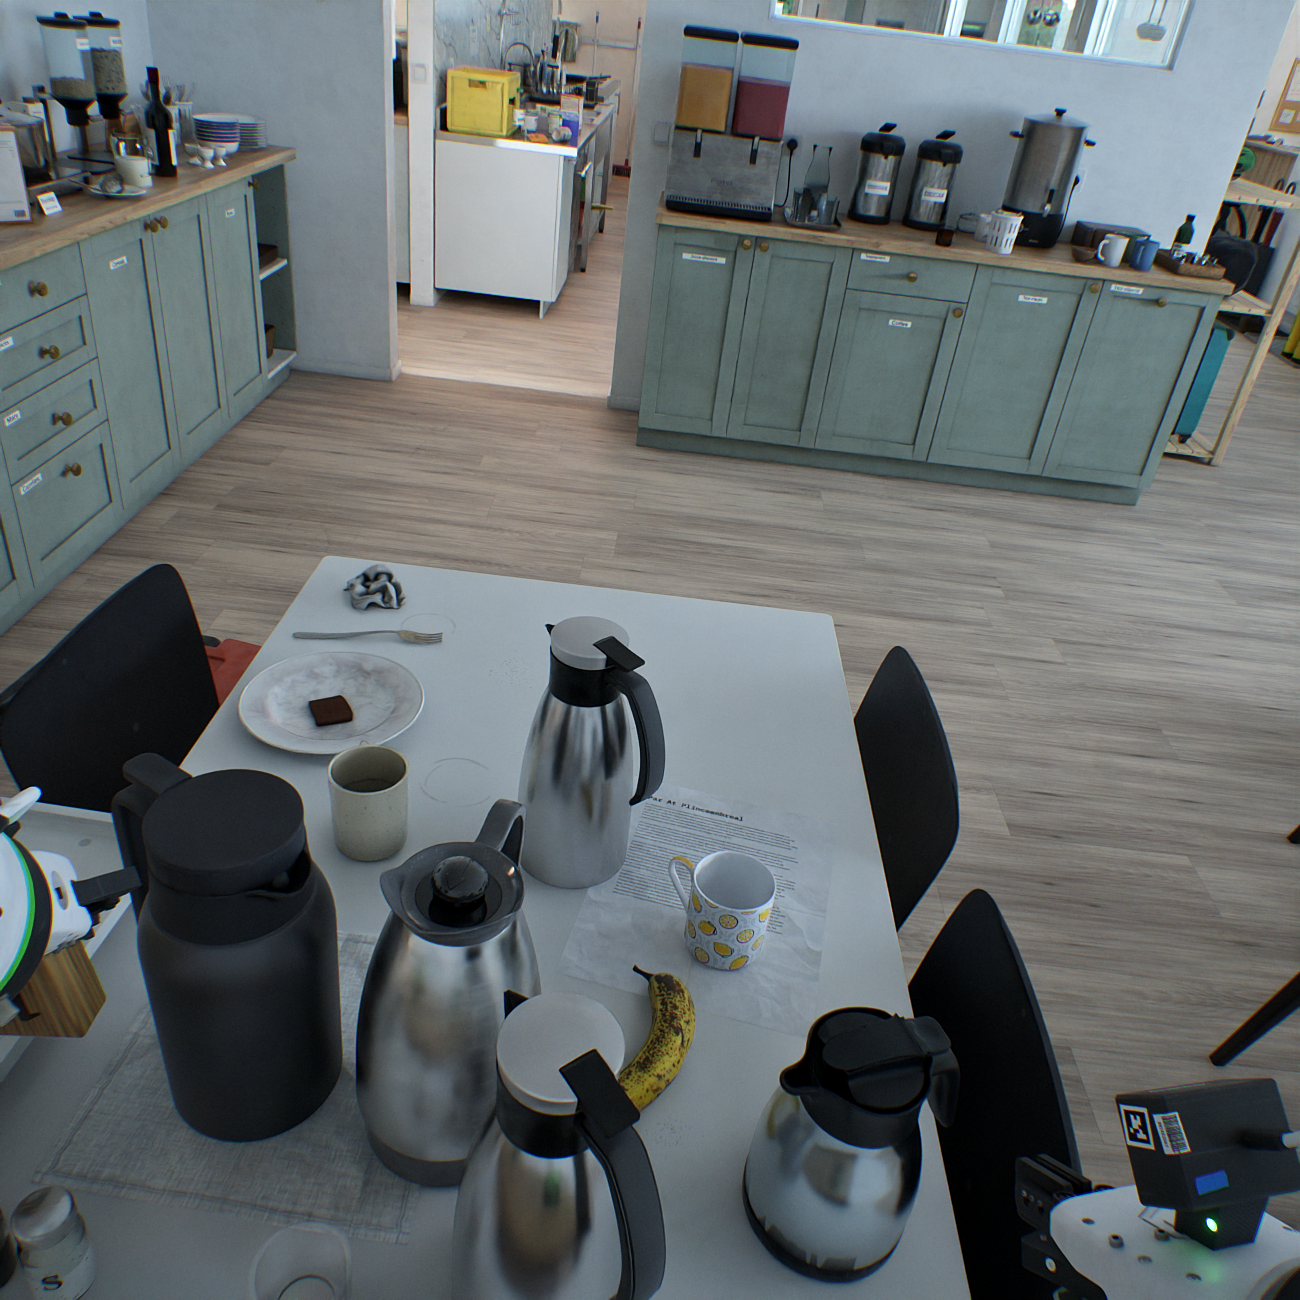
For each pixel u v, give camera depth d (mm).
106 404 2906
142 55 3887
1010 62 3844
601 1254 655
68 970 641
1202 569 3815
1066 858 2371
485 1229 641
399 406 4323
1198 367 4630
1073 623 3345
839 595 3332
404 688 1331
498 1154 625
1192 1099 461
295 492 3533
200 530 3234
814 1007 995
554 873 1080
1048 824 2467
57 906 527
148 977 738
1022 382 3981
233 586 2975
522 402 4526
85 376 2784
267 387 4242
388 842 1085
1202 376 4653
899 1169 739
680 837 1177
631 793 1082
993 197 4084
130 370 3031
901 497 4083
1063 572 3662
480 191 5342
